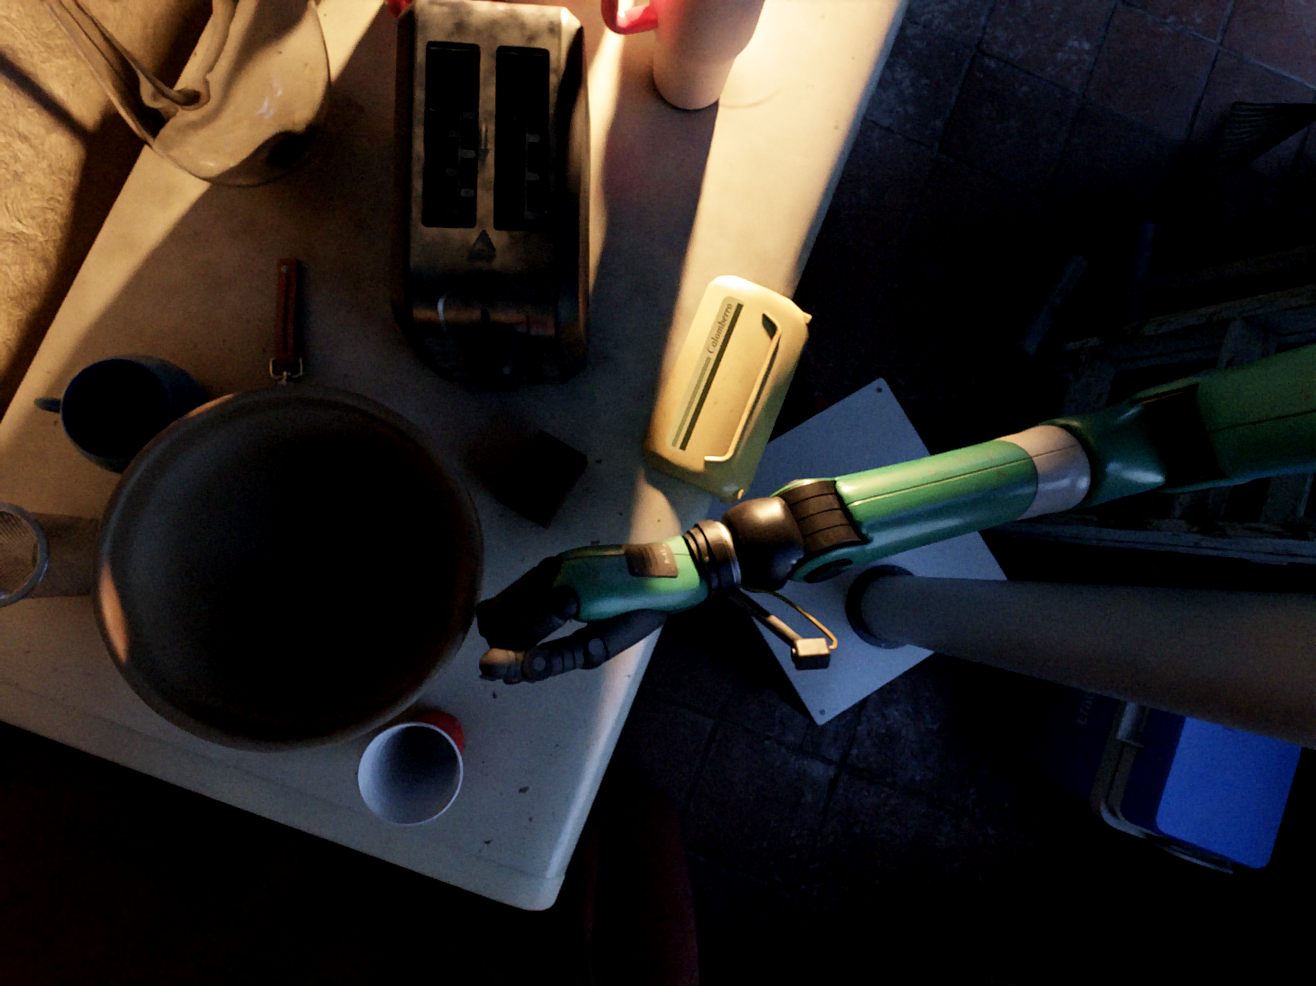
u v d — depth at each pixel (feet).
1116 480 1.983
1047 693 5.178
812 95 2.434
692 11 1.908
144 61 2.582
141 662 1.742
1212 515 4.000
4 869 2.213
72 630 2.092
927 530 1.886
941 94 5.719
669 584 1.724
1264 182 5.922
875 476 1.900
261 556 2.099
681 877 3.572
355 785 2.125
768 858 5.120
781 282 2.387
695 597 1.775
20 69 2.176
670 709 5.144
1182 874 4.999
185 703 1.753
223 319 2.201
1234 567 5.614
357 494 2.141
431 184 1.829
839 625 4.295
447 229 1.688
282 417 1.889
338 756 2.127
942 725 5.309
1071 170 5.767
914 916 5.079
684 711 5.152
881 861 5.188
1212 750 4.027
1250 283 5.826
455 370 2.064
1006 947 4.974
